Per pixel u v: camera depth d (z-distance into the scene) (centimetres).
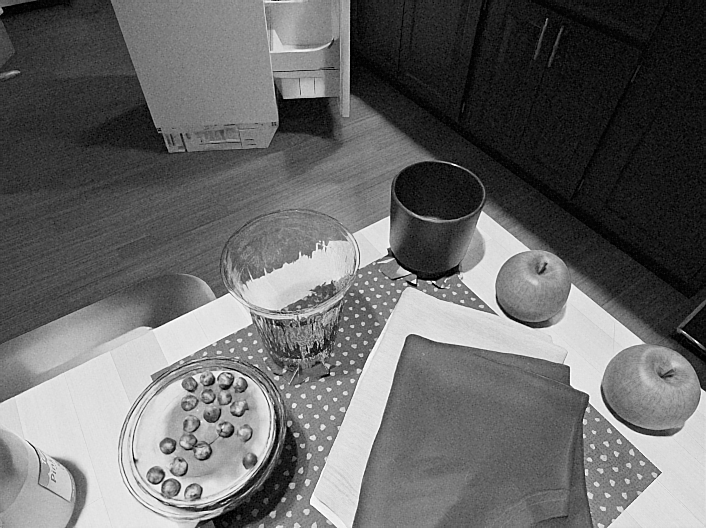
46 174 198.9
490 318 40.3
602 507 33.6
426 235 41.1
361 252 49.3
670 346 148.7
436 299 41.5
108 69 257.3
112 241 174.5
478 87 186.9
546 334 40.6
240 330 42.8
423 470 32.6
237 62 182.1
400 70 223.0
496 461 33.3
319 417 37.6
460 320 40.4
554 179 175.0
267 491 33.9
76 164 203.5
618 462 35.7
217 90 189.8
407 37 209.1
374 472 32.6
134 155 208.2
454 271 46.7
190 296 79.6
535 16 153.4
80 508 33.2
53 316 152.7
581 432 35.9
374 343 42.1
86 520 32.7
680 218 142.2
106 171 200.8
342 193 193.7
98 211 184.8
